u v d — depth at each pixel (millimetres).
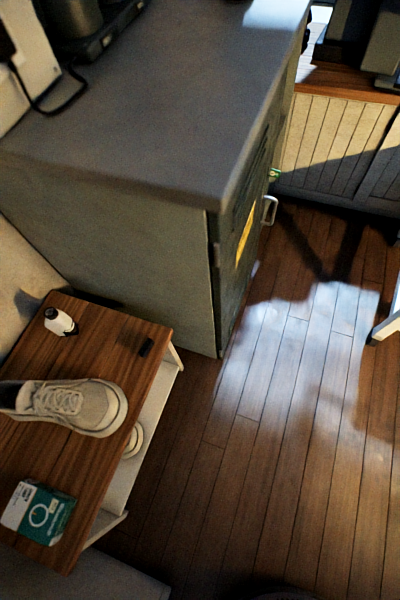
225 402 1066
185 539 896
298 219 1413
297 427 1015
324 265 1292
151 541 899
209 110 423
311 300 1222
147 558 881
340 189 1300
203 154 382
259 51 485
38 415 593
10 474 626
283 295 1240
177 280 604
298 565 854
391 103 929
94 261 664
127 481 896
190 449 1005
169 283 630
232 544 884
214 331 810
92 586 716
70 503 570
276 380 1089
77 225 543
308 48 1056
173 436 1026
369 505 906
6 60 364
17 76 392
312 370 1097
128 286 730
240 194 483
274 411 1042
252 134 401
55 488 605
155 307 799
